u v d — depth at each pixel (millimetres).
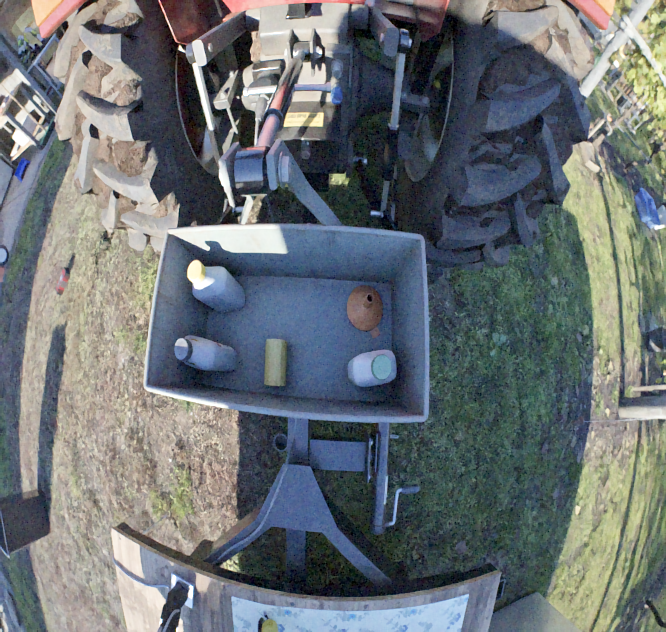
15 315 1270
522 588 941
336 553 1059
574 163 1547
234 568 1035
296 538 704
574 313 1264
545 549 983
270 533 1076
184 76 708
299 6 356
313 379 650
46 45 1234
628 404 1006
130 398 1177
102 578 935
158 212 657
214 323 676
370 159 1444
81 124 387
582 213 1418
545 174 430
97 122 372
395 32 327
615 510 958
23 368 1182
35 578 785
